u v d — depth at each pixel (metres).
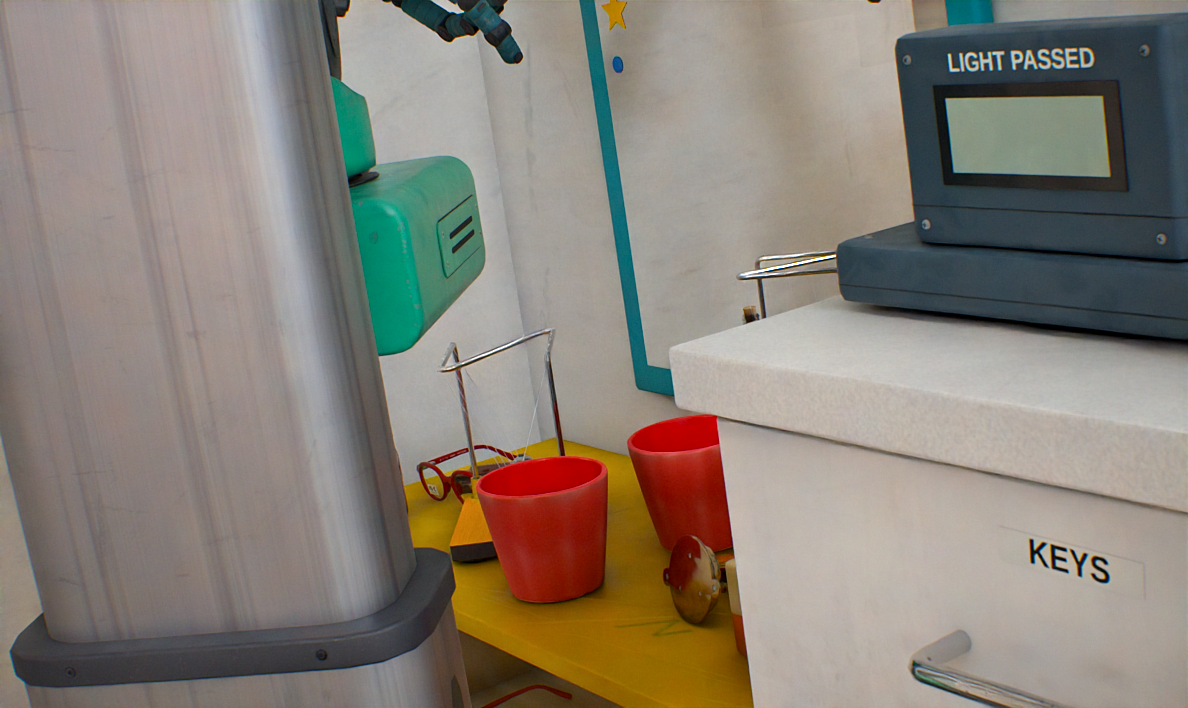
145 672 0.752
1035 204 0.670
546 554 1.304
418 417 1.761
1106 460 0.560
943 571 0.660
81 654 0.756
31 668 0.763
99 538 0.758
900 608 0.687
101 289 0.729
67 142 0.715
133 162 0.714
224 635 0.758
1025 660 0.632
